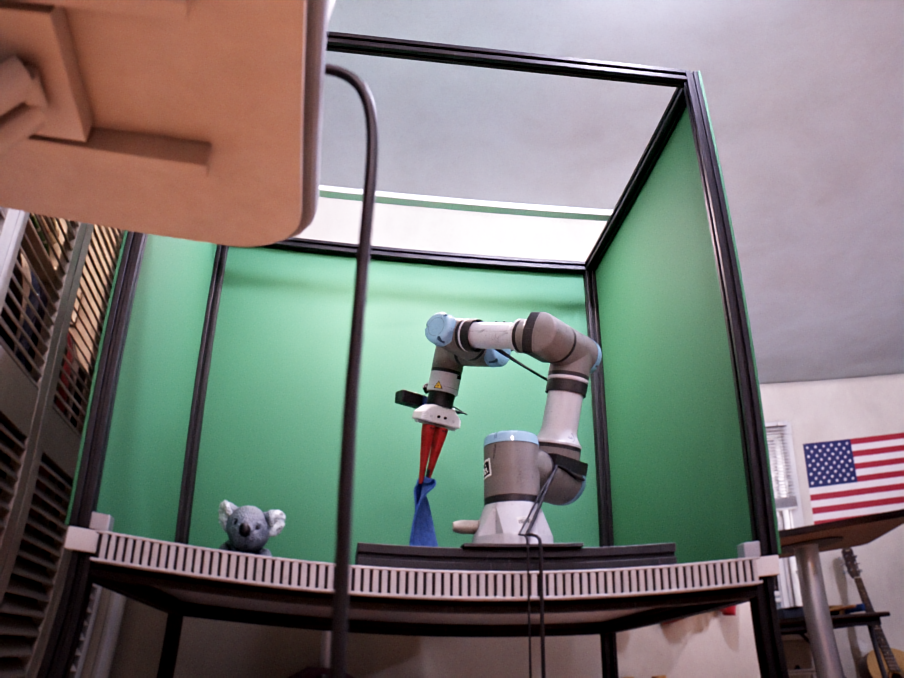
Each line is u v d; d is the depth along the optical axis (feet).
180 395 5.880
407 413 6.728
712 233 5.066
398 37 7.921
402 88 8.457
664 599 3.433
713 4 7.594
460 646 6.493
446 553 3.503
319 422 6.537
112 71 1.337
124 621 6.102
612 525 6.148
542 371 7.186
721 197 5.181
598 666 6.504
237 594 3.181
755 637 3.395
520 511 3.779
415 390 6.888
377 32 7.872
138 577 3.138
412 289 7.565
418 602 3.321
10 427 4.182
